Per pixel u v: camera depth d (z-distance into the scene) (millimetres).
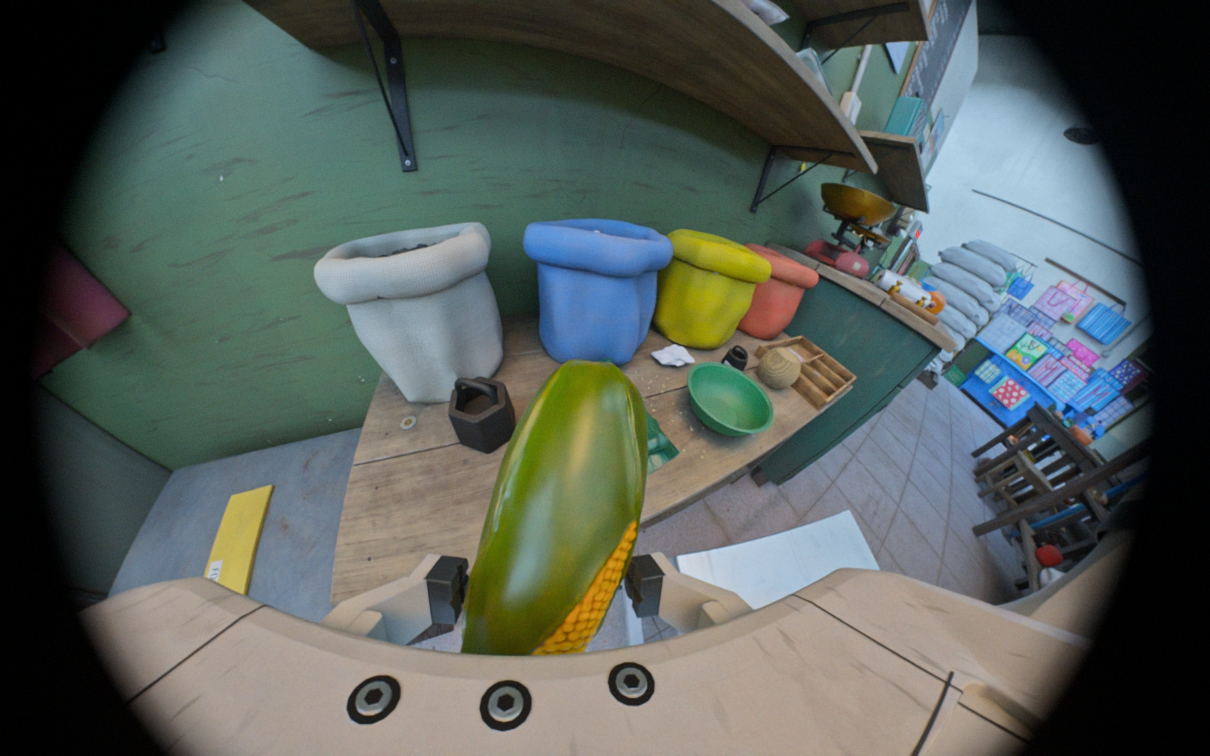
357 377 457
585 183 385
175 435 237
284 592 186
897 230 809
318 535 265
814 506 827
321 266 159
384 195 270
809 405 402
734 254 335
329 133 172
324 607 197
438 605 54
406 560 174
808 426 662
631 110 305
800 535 272
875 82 274
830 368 520
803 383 413
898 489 868
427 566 60
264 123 115
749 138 386
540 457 75
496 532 68
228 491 245
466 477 248
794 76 155
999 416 1561
